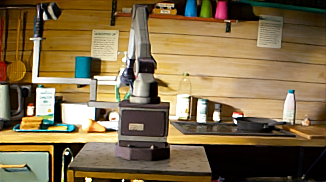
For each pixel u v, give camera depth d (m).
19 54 2.841
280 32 3.320
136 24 2.310
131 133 2.182
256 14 3.246
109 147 2.403
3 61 2.817
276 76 3.382
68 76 2.968
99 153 2.263
